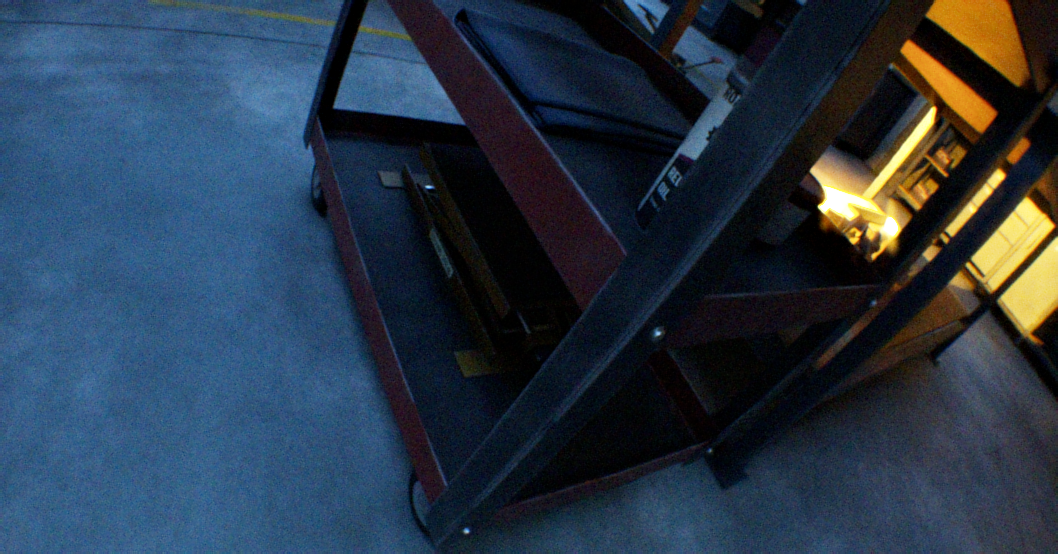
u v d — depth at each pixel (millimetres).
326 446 707
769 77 252
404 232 844
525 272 737
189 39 1248
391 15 1912
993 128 457
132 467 555
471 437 639
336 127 957
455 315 769
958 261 652
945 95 1586
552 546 744
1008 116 441
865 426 1349
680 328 367
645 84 741
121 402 601
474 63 480
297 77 1329
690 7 1044
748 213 280
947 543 1140
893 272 538
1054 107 492
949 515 1236
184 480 580
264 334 783
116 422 580
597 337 356
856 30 212
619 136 578
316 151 880
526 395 418
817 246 647
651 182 551
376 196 876
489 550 701
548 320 818
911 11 206
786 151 250
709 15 5261
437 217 850
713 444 752
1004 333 3266
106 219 773
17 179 722
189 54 1200
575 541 765
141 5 1272
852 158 4506
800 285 549
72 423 546
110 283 704
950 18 414
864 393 1476
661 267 314
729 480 977
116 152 878
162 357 674
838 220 1417
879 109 4193
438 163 844
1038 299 3061
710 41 5272
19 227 672
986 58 436
